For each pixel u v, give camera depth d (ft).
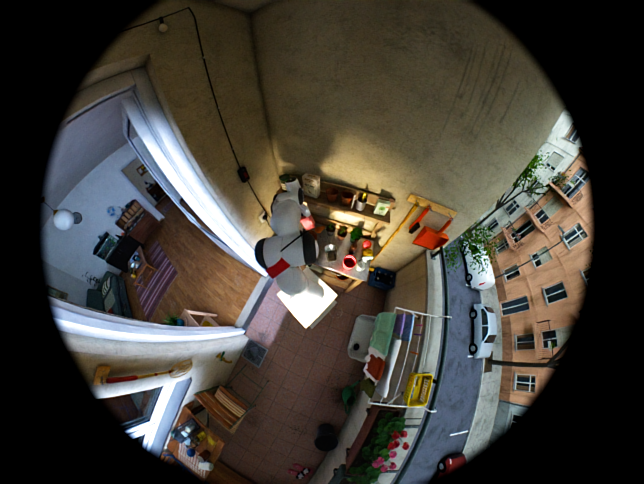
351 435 1.293
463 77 0.539
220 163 1.792
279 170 3.399
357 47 0.863
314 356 3.872
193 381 1.431
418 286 3.182
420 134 1.499
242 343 3.736
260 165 2.740
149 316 3.658
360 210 2.844
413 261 4.012
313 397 2.780
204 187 1.898
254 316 4.813
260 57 1.201
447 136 1.274
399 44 0.635
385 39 0.648
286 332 4.474
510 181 0.931
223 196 2.094
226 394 1.862
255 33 0.807
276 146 2.805
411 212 2.504
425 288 2.817
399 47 0.669
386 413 1.089
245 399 2.465
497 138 0.748
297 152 2.762
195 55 0.519
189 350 1.561
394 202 2.619
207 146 1.447
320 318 4.814
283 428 1.802
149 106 0.548
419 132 1.484
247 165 2.384
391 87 1.171
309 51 1.058
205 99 1.039
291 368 3.543
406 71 0.897
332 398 2.732
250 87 1.537
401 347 2.528
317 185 2.846
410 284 3.670
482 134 0.889
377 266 5.388
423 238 2.844
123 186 4.356
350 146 2.225
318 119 2.013
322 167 2.852
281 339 4.283
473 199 1.659
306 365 3.639
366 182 2.699
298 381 3.208
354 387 2.968
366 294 5.383
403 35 0.511
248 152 2.269
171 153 1.134
